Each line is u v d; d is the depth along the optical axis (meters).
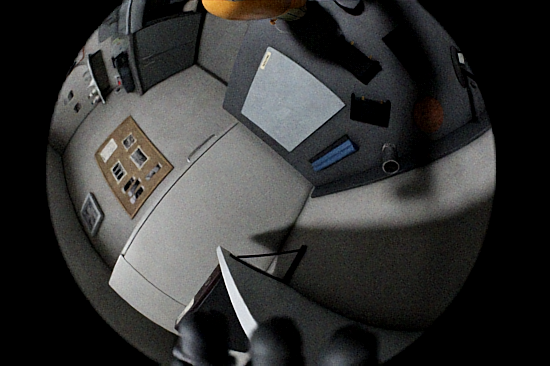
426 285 0.060
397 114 0.233
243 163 0.586
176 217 0.410
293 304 0.162
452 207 0.093
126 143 0.786
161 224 0.376
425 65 0.090
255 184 0.581
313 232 0.457
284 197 0.619
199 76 1.321
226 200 0.511
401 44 0.100
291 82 0.334
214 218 0.470
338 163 0.472
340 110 0.329
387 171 0.289
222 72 1.355
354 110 0.284
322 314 0.141
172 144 1.009
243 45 0.301
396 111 0.230
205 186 0.492
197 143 1.112
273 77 0.347
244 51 0.318
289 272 0.377
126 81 0.676
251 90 0.421
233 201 0.521
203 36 0.989
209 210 0.472
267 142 0.603
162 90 1.070
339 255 0.296
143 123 0.912
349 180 0.464
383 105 0.228
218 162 0.541
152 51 0.639
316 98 0.334
